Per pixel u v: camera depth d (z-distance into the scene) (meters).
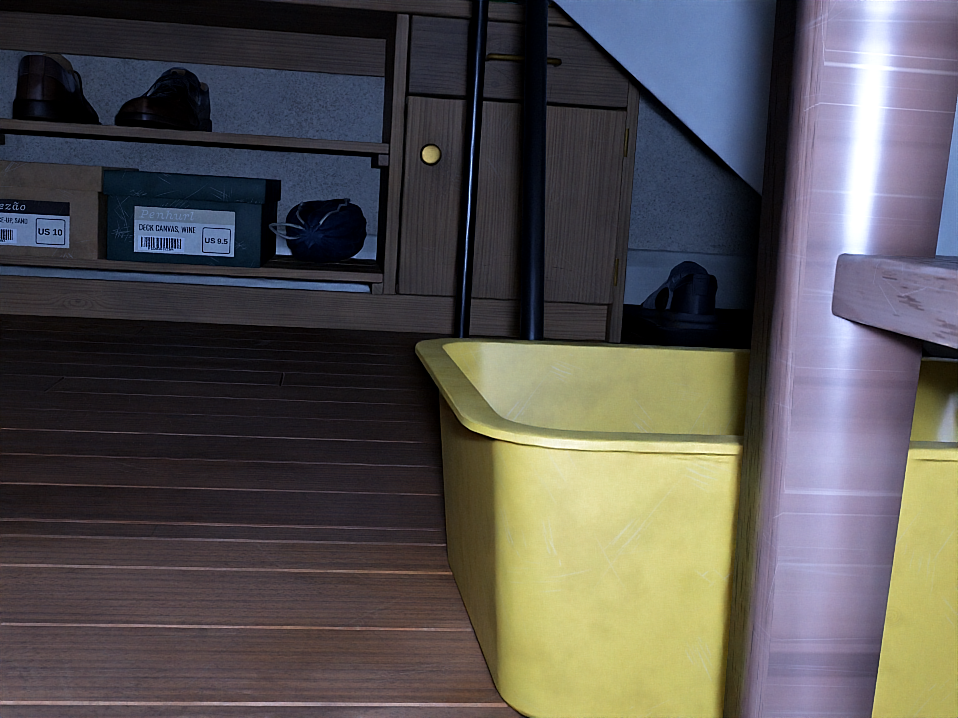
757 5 1.083
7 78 1.897
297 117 1.961
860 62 0.318
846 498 0.338
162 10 1.729
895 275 0.292
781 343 0.341
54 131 1.582
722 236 2.079
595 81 1.639
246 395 1.133
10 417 0.973
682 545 0.448
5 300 1.623
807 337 0.329
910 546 0.462
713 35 1.106
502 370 0.676
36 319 1.590
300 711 0.468
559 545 0.442
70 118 1.632
